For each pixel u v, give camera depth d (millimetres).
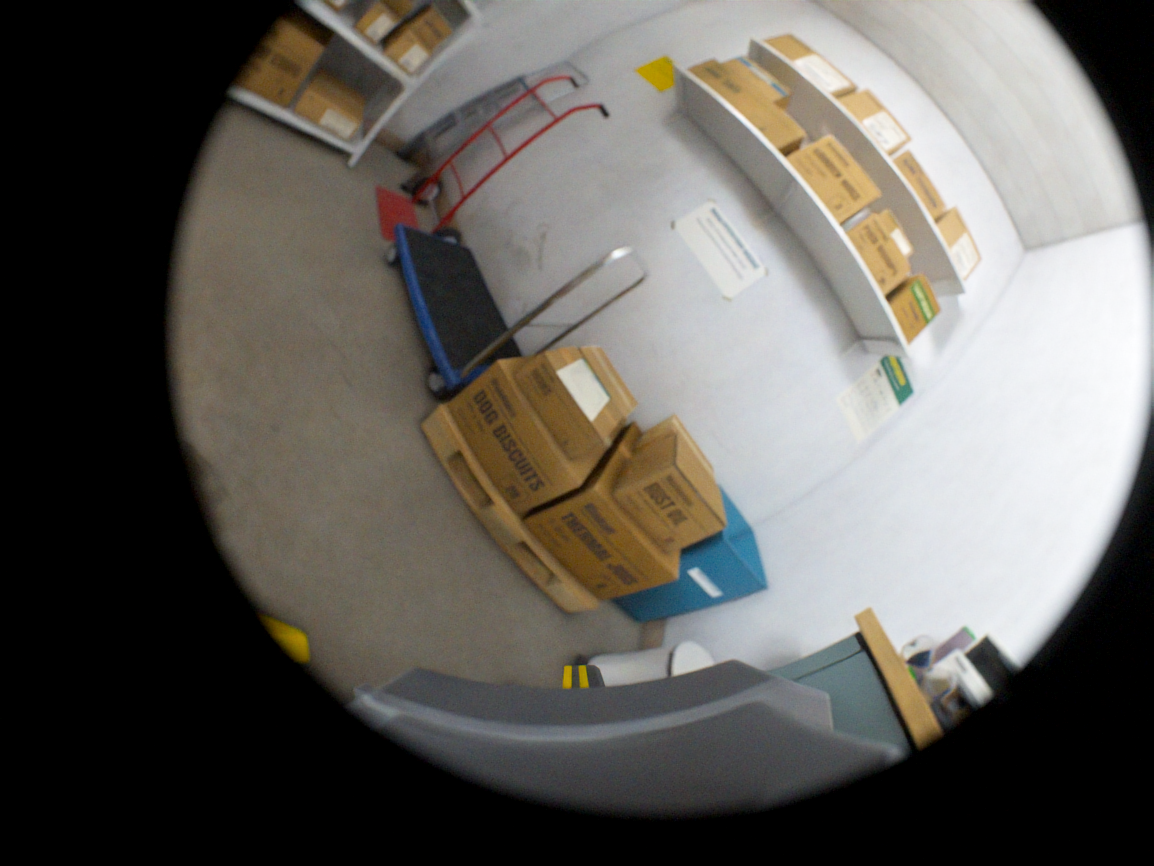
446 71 878
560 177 1271
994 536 283
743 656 484
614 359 1233
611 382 999
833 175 856
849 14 968
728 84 917
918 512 589
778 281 1158
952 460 634
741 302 1175
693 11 1198
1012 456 404
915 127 1043
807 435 1137
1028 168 599
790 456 1145
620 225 1234
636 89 1233
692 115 1159
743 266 1174
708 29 1187
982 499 409
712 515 636
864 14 874
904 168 820
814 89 867
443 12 534
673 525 645
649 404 1215
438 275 896
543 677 344
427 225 1184
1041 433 336
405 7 292
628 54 1242
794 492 1138
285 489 174
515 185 1301
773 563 841
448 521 540
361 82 541
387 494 425
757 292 1168
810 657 193
